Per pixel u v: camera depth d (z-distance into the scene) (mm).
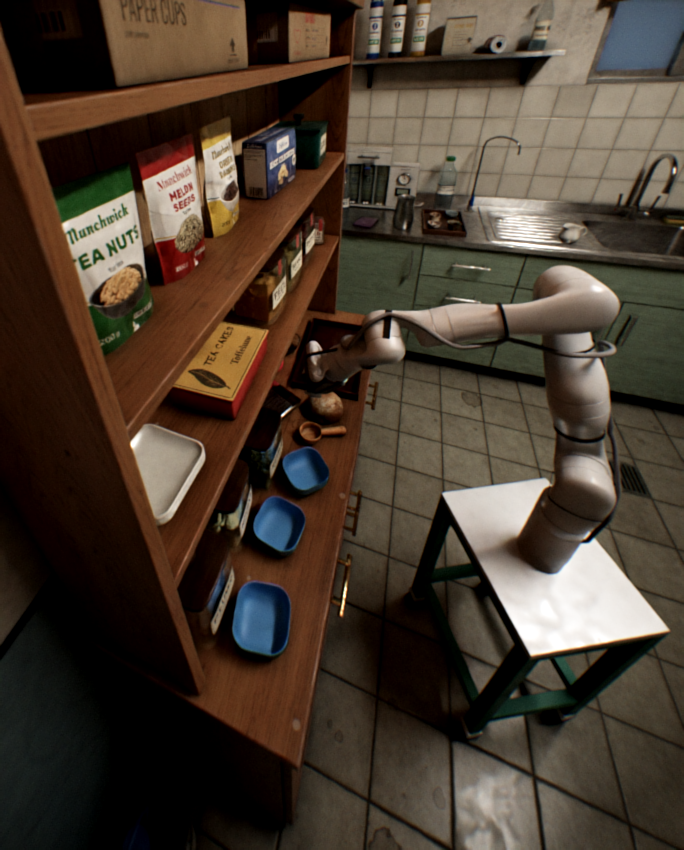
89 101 257
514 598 851
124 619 582
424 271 2062
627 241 2008
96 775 809
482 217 2129
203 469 620
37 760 635
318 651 676
